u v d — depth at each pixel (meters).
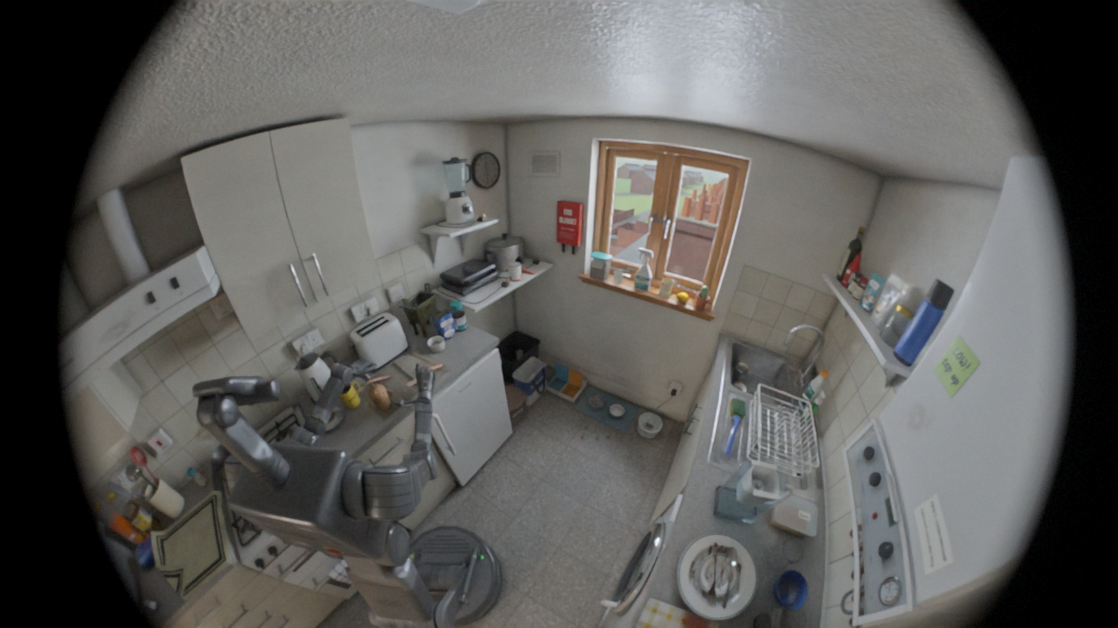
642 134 1.249
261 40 0.117
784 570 0.505
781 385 1.281
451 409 1.274
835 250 0.981
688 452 1.225
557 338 2.384
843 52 0.163
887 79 0.152
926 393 0.230
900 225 0.575
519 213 1.943
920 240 0.462
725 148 1.072
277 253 0.612
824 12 0.113
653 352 1.924
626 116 1.205
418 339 1.412
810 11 0.125
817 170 0.868
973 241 0.232
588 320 2.103
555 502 1.552
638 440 1.952
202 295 0.342
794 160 0.912
